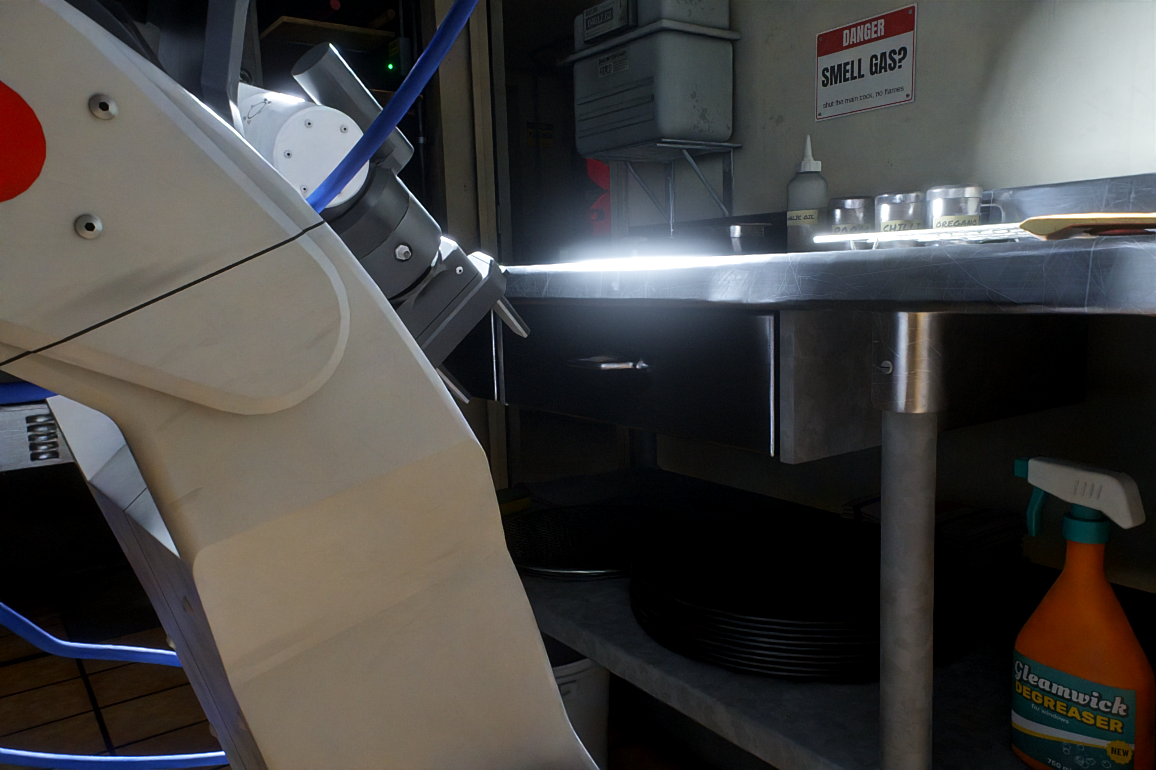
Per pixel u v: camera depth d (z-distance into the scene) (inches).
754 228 61.35
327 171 23.16
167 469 9.49
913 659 28.17
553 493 68.62
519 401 45.12
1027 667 30.22
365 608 12.10
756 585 41.98
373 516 11.31
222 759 17.81
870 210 55.88
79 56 8.38
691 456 77.72
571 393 41.16
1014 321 37.98
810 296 26.85
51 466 104.68
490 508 12.85
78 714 72.75
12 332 8.30
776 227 64.92
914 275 23.92
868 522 49.46
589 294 36.16
